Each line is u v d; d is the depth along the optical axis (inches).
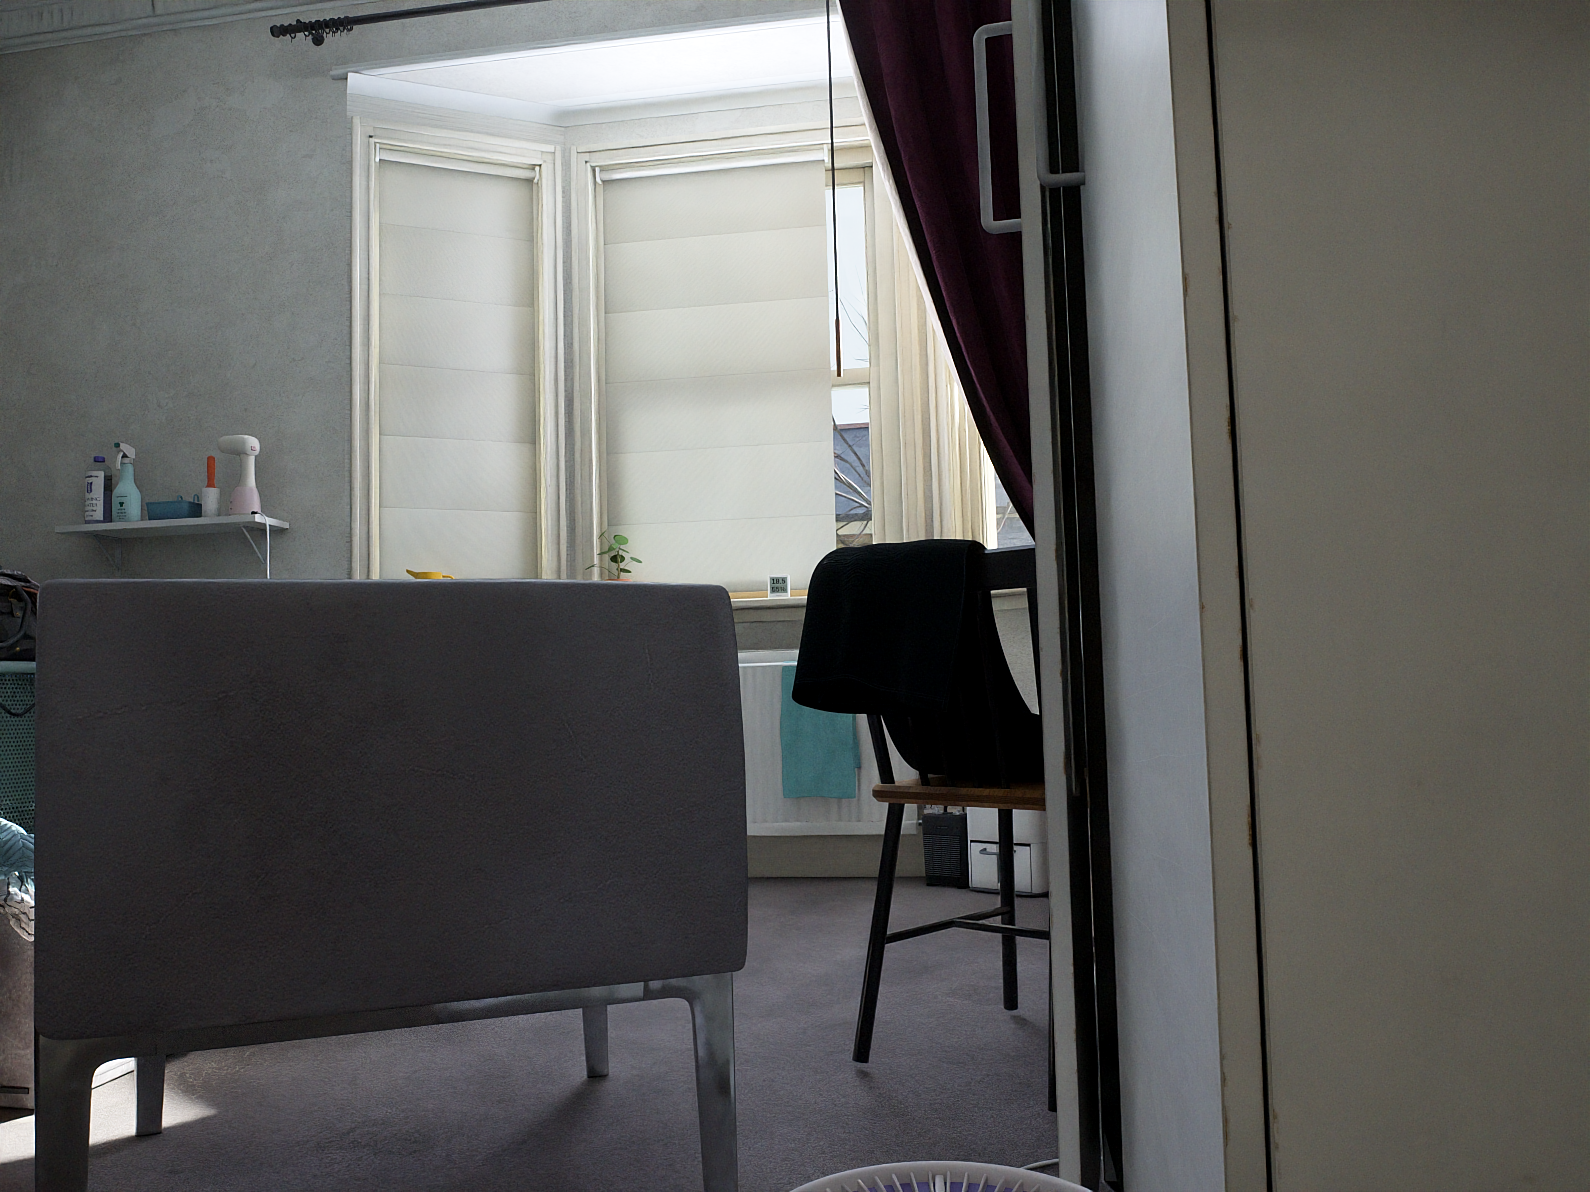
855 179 170.09
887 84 141.67
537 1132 66.82
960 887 146.38
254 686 46.74
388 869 47.98
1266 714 21.30
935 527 159.50
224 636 46.54
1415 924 20.71
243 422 159.83
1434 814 20.77
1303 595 21.33
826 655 74.30
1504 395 21.01
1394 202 21.49
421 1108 71.25
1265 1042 21.05
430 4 159.42
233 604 46.79
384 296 161.73
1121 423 32.69
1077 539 60.64
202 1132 67.75
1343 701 21.12
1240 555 21.76
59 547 162.99
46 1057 43.85
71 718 44.56
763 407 166.38
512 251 169.20
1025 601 150.43
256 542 158.48
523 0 151.44
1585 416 20.78
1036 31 40.60
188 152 163.65
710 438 167.26
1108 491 36.85
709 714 53.13
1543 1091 20.23
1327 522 21.34
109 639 45.16
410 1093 74.08
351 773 47.71
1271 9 22.02
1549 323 20.96
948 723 76.30
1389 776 20.92
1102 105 33.95
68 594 44.88
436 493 162.55
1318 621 21.26
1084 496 60.06
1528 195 21.14
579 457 168.01
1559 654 20.62
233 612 46.74
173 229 163.27
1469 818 20.68
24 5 164.02
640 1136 65.84
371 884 47.72
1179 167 22.17
